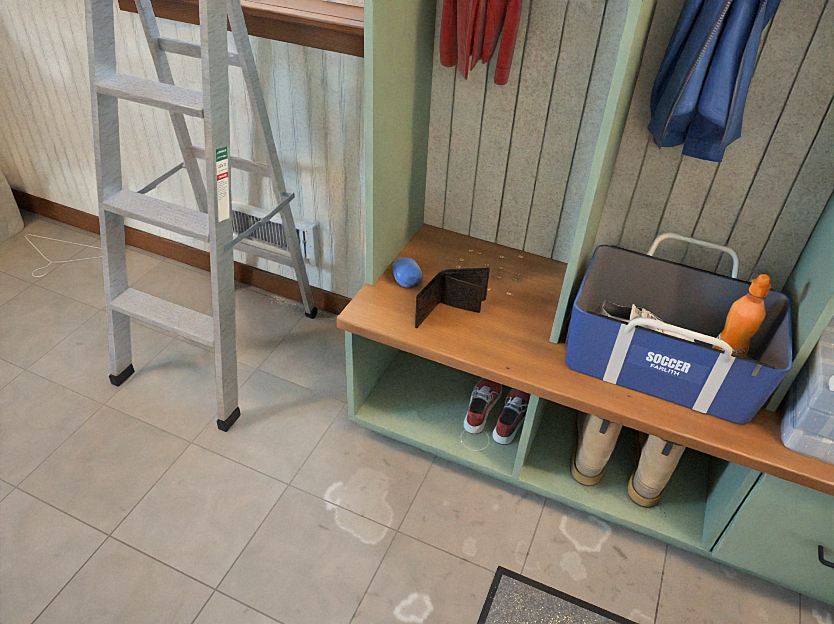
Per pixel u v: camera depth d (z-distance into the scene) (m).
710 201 1.406
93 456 1.690
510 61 1.317
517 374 1.345
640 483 1.496
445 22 1.313
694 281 1.377
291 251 1.913
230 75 1.771
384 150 1.373
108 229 1.645
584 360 1.323
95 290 2.201
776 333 1.293
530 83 1.416
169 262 2.337
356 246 1.954
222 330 1.630
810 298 1.224
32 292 2.179
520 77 1.428
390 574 1.482
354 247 1.960
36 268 2.279
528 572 1.499
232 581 1.453
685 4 1.097
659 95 1.264
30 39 2.002
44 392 1.848
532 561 1.521
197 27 1.721
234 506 1.598
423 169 1.635
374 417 1.705
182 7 1.686
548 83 1.400
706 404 1.262
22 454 1.684
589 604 1.444
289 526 1.564
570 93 1.393
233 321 1.665
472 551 1.534
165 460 1.692
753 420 1.275
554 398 1.324
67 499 1.590
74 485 1.622
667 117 1.173
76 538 1.513
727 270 1.483
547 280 1.593
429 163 1.643
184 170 2.065
